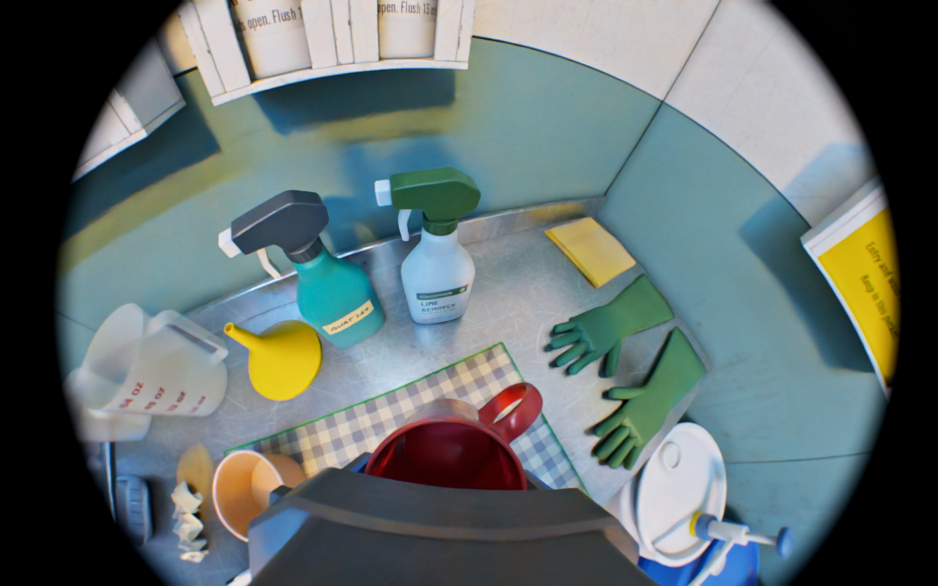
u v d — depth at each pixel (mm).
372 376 327
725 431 422
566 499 59
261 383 258
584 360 373
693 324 477
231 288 278
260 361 245
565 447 316
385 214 344
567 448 315
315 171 228
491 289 440
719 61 201
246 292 283
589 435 329
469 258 296
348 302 256
